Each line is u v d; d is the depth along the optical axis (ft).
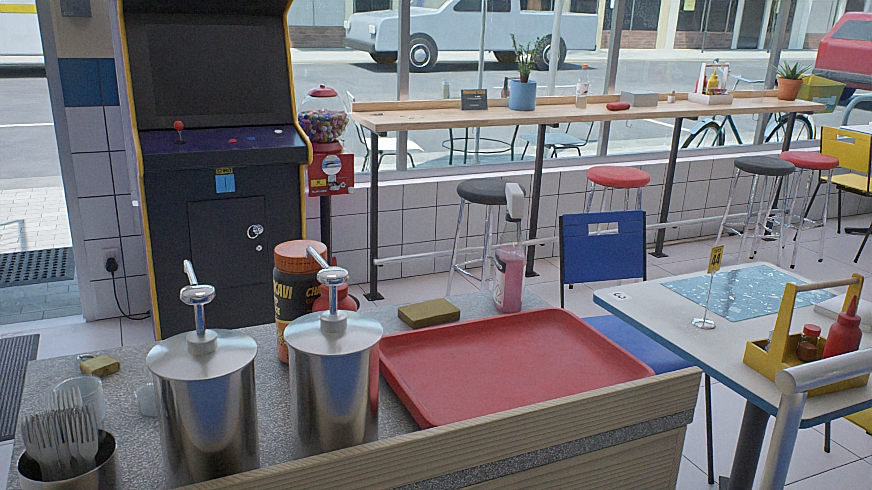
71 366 3.898
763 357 5.213
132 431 3.360
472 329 4.279
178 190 8.787
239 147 8.553
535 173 12.783
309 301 3.811
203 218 9.022
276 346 4.195
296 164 9.307
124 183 10.508
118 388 3.707
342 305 3.665
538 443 3.324
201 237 9.091
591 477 3.564
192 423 2.709
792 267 14.261
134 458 3.172
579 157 14.221
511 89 12.245
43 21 9.407
